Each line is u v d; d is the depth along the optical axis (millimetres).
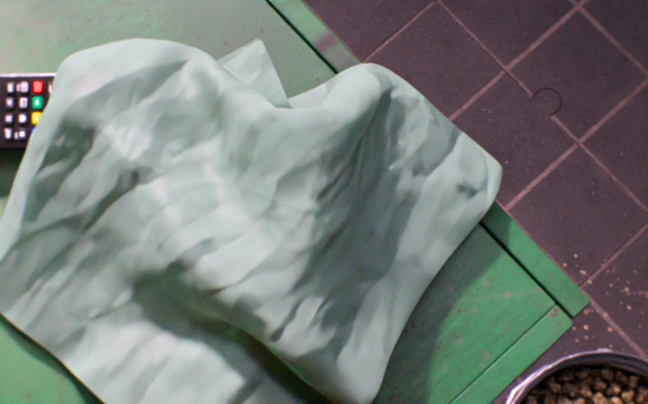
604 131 1600
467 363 587
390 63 1621
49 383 583
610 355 1299
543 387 1382
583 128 1601
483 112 1605
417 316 593
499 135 1597
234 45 627
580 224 1568
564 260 1556
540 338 590
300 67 624
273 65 624
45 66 623
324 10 1639
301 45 627
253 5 632
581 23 1638
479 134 1598
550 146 1594
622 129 1601
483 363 587
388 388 584
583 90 1614
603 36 1633
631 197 1579
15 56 624
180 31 629
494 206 610
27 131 592
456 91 1612
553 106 1608
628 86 1616
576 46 1629
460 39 1631
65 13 631
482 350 589
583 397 1399
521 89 1614
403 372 586
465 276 598
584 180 1583
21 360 586
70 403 581
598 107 1608
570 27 1636
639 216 1572
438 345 589
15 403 581
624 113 1606
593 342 1531
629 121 1604
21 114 593
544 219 1570
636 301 1544
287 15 634
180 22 630
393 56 1624
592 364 1341
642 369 1299
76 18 630
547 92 1613
